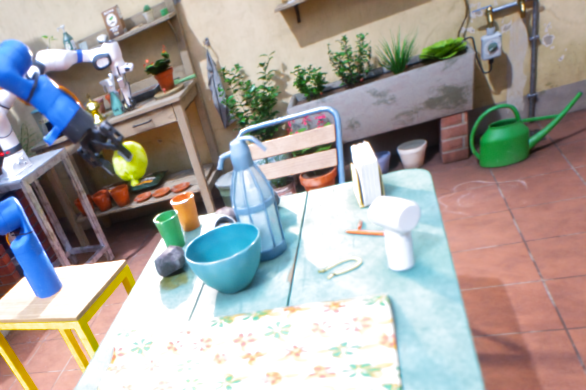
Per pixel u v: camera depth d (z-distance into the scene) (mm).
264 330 1034
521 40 2700
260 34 3065
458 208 2489
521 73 2786
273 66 3150
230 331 1071
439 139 2948
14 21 3480
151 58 3348
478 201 2472
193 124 3533
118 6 3216
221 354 1045
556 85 2772
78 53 2970
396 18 2810
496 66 2803
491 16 2589
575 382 1519
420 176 1339
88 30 3363
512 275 1978
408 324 917
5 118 2925
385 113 2824
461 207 2486
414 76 2668
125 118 3130
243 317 1084
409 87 2708
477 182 2613
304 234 1324
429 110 2750
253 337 1038
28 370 2825
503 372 1642
